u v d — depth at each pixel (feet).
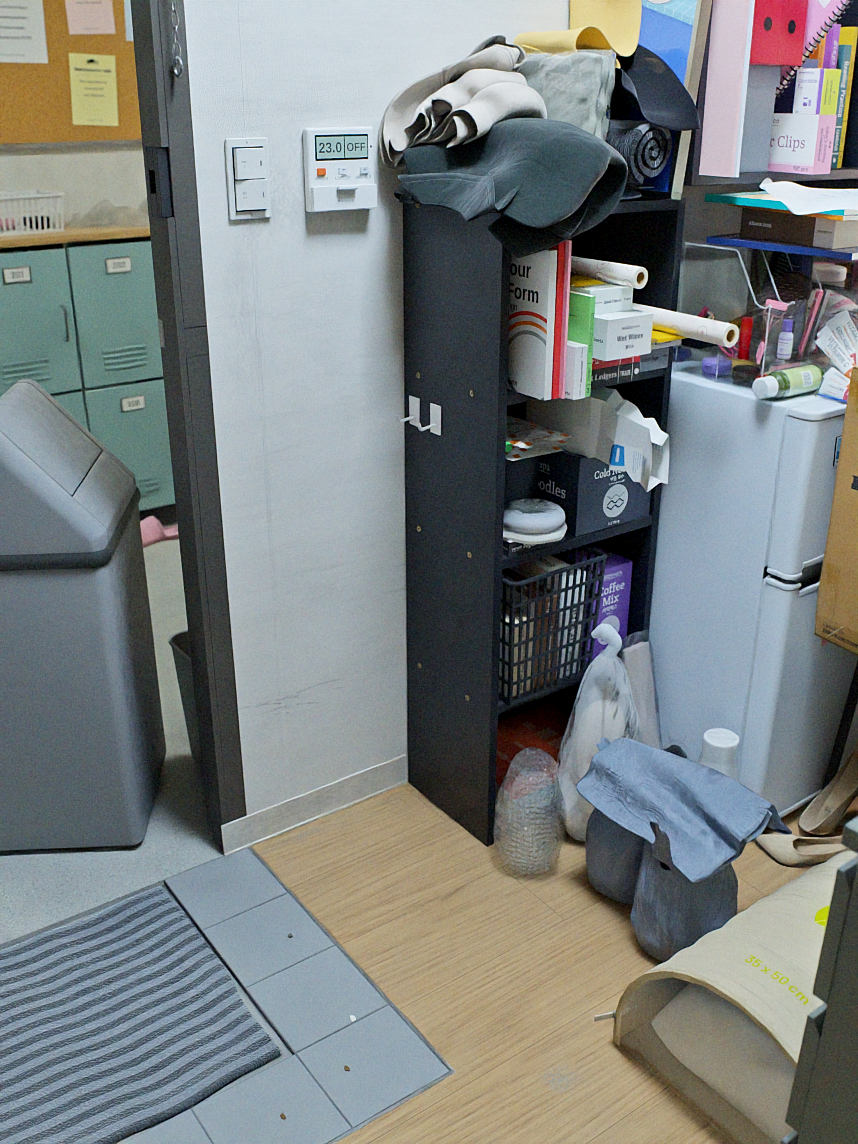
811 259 6.215
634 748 6.211
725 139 5.852
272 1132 4.951
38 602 6.099
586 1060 5.342
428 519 6.553
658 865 5.814
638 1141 4.910
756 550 6.316
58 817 6.679
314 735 6.927
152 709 7.303
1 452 5.755
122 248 10.653
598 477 6.408
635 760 6.165
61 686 6.321
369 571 6.756
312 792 7.058
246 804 6.781
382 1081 5.223
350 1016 5.597
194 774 7.621
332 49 5.491
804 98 6.166
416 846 6.900
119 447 11.319
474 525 6.179
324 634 6.708
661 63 5.800
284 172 5.561
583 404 6.201
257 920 6.264
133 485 6.896
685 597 6.875
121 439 11.303
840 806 6.881
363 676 7.009
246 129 5.364
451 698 6.820
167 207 5.282
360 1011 5.635
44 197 10.341
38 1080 5.222
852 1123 3.284
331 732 7.004
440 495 6.388
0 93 10.572
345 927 6.216
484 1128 4.978
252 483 6.057
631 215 6.346
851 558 5.984
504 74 5.670
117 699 6.402
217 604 6.179
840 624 6.154
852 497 5.890
